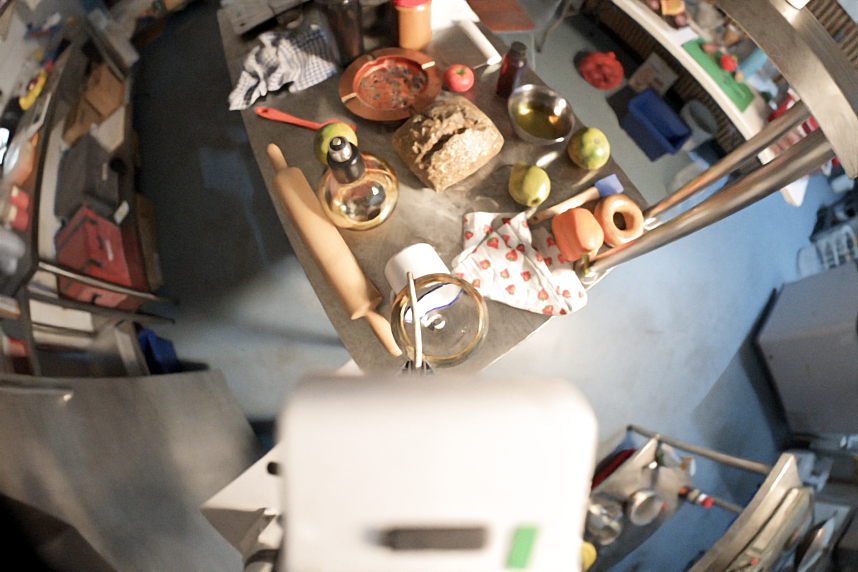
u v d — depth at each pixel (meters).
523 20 1.374
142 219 1.182
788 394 1.086
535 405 0.056
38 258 0.389
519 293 0.473
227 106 1.598
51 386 0.231
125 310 0.918
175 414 0.617
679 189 0.452
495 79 0.642
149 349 1.026
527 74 0.657
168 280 1.215
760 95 1.067
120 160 1.087
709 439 1.159
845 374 0.681
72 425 0.234
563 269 0.500
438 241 0.509
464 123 0.497
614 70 1.720
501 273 0.479
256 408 1.083
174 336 1.126
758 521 0.306
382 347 0.444
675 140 1.692
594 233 0.463
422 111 0.511
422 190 0.537
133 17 1.704
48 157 0.804
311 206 0.456
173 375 0.721
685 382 1.280
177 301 1.169
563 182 0.569
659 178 1.689
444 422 0.050
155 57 1.736
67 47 0.654
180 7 1.779
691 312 1.418
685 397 1.251
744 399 1.243
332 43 0.551
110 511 0.174
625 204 0.528
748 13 0.118
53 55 0.614
